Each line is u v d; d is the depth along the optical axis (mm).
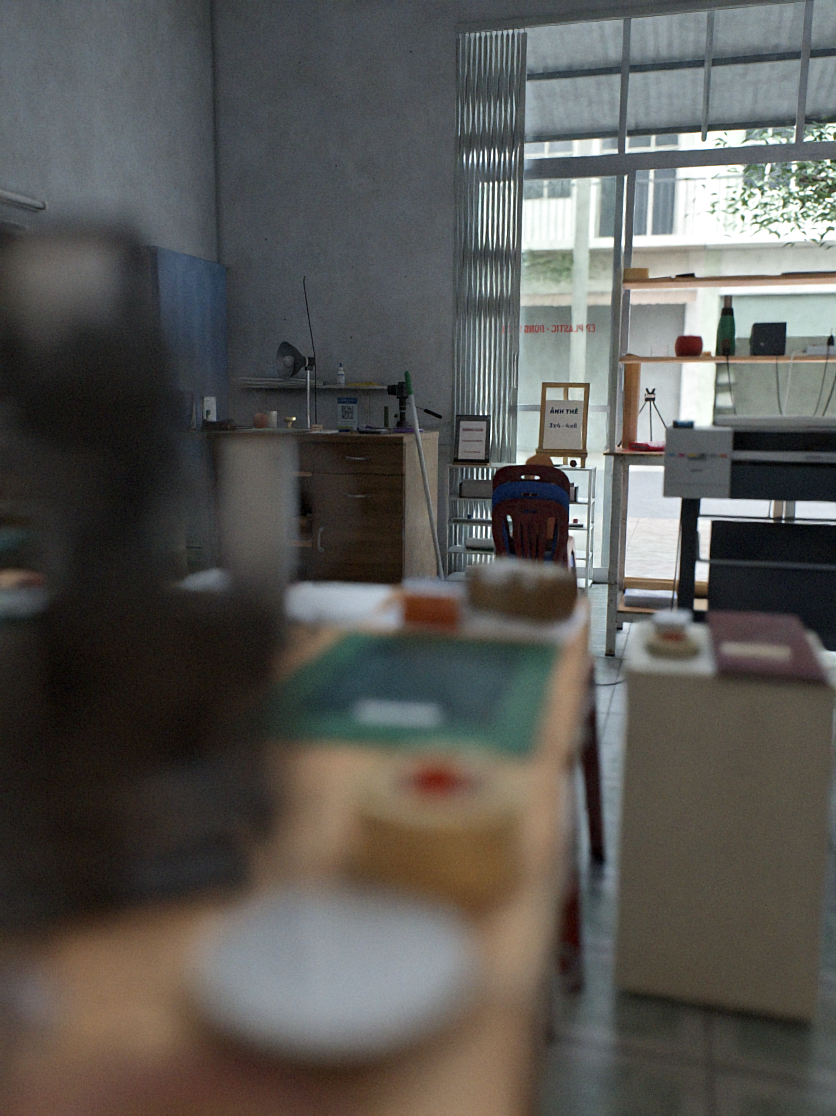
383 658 1259
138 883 668
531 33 6013
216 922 640
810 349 3815
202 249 5839
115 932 628
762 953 1736
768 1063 1660
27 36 4271
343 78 5683
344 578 4413
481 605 1526
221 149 5933
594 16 5274
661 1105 1559
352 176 5751
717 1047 1697
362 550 4371
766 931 1728
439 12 5493
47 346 339
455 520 5579
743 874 1724
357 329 5876
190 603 308
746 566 3168
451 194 5619
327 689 1126
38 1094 480
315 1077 497
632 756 1745
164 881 672
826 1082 1617
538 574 1447
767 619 2029
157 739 366
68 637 328
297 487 5028
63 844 379
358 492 4336
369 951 551
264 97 5819
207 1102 480
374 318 5839
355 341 5890
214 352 5859
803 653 1764
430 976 528
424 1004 503
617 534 4098
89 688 336
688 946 1769
